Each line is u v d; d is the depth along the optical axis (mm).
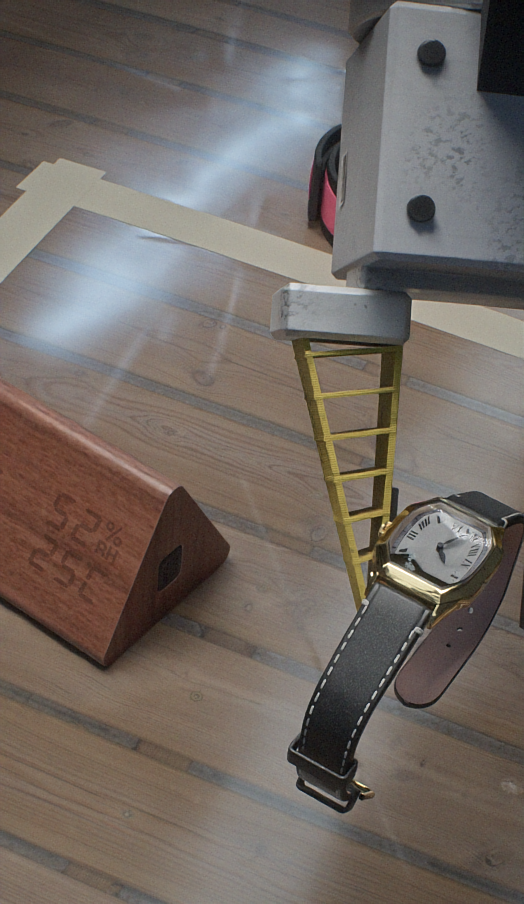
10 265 810
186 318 797
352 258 380
